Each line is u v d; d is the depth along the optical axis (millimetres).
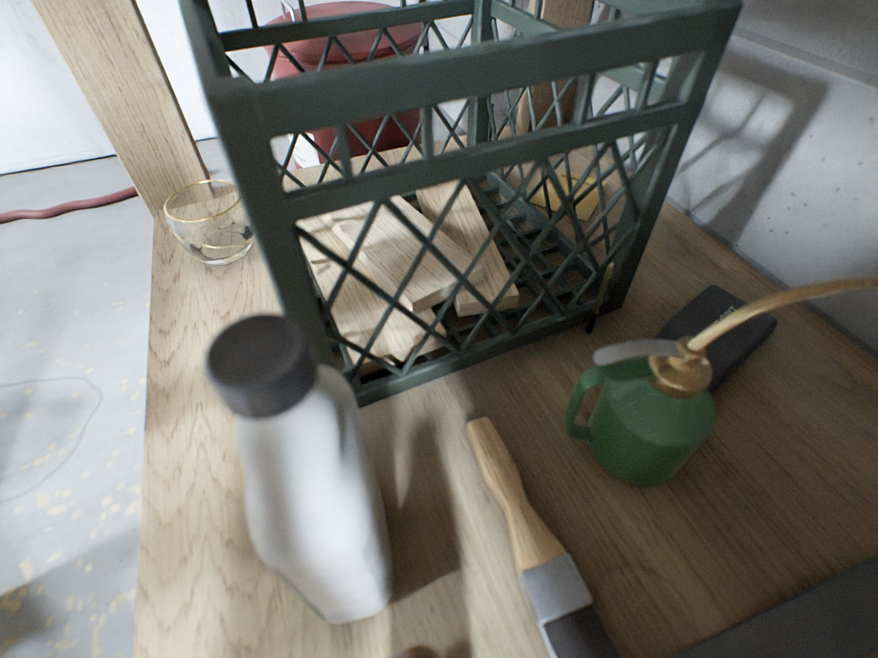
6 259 892
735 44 492
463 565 329
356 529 206
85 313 790
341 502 199
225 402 168
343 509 199
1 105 1024
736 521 346
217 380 161
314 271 506
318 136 759
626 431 328
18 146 1076
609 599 313
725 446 387
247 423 183
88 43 491
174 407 422
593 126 308
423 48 1324
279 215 256
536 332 455
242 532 346
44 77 1023
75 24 477
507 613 308
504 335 446
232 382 161
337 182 262
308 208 261
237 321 180
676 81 327
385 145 783
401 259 481
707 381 300
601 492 363
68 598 498
